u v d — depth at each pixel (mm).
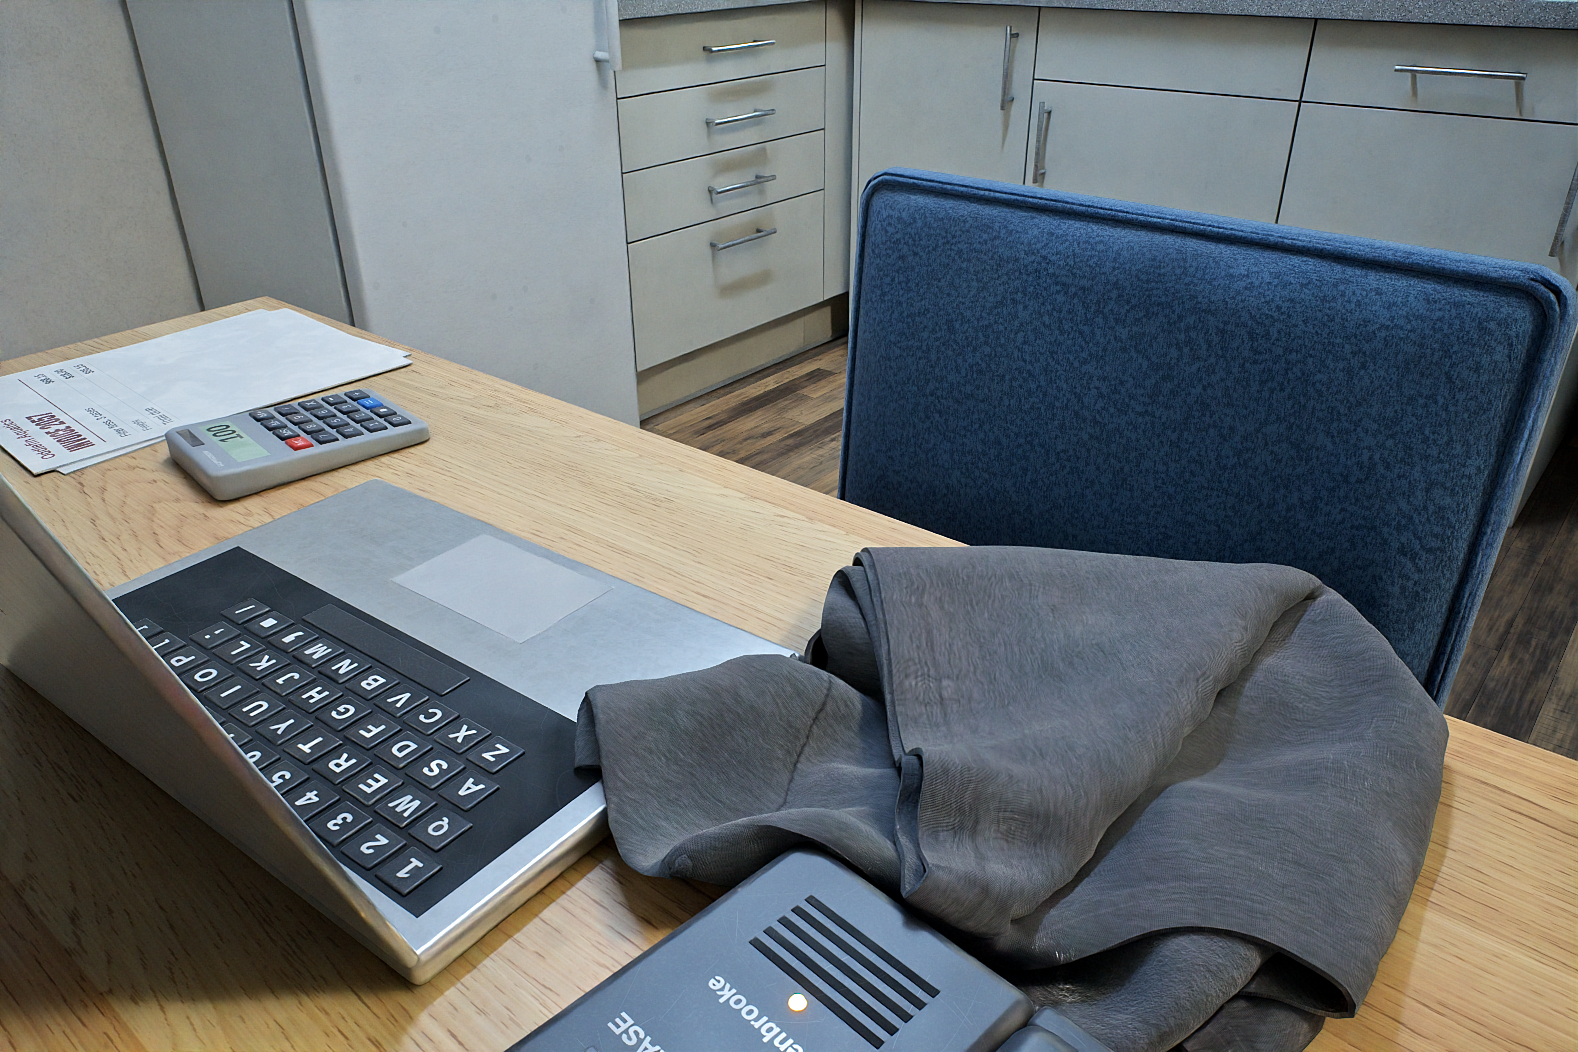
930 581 531
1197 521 686
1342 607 518
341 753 471
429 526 648
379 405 814
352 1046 369
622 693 461
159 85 2083
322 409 800
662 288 2525
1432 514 595
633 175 2362
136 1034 374
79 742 507
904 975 335
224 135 1997
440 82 1890
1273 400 627
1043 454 739
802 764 475
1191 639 482
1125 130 2373
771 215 2732
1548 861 435
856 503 863
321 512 665
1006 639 510
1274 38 2130
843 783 448
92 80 2073
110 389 878
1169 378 667
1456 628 611
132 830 458
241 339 978
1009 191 714
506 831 432
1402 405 589
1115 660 485
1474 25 1929
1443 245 2079
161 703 290
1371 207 2131
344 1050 368
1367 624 507
